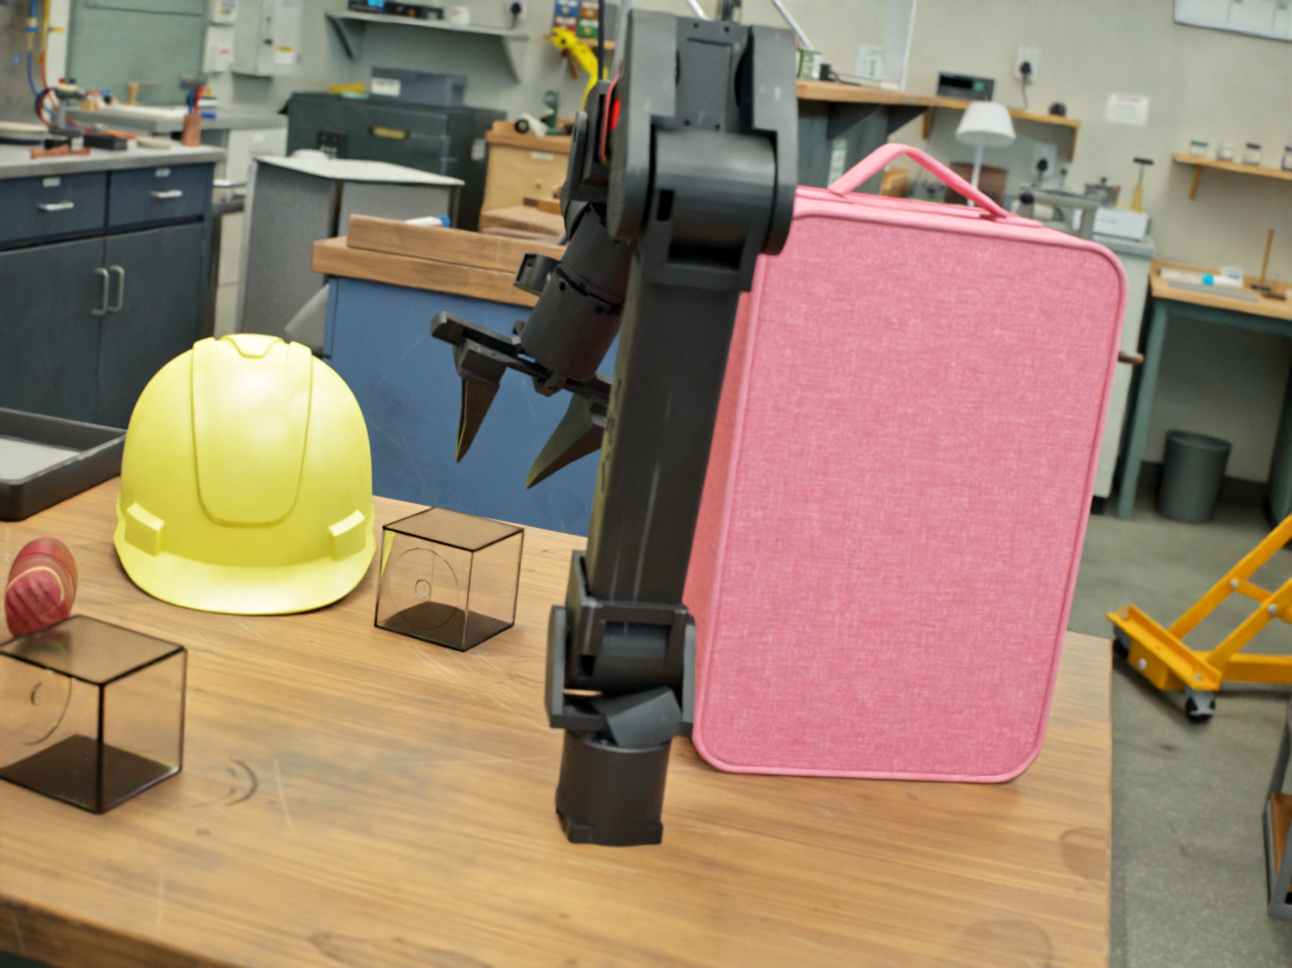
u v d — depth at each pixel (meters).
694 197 0.834
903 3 4.365
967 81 5.912
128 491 1.309
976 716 1.098
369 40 6.633
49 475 1.412
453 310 2.624
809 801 1.054
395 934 0.833
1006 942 0.903
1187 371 6.120
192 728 1.036
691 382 0.886
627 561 0.930
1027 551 1.075
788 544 1.046
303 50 6.258
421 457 2.686
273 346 1.340
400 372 2.666
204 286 4.661
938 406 1.038
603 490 0.925
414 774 1.018
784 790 1.066
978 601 1.076
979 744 1.105
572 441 1.184
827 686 1.074
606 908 0.888
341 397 1.342
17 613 1.092
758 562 1.046
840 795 1.068
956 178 1.069
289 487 1.267
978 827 1.045
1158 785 3.455
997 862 0.999
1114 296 1.043
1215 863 3.109
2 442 1.577
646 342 0.872
